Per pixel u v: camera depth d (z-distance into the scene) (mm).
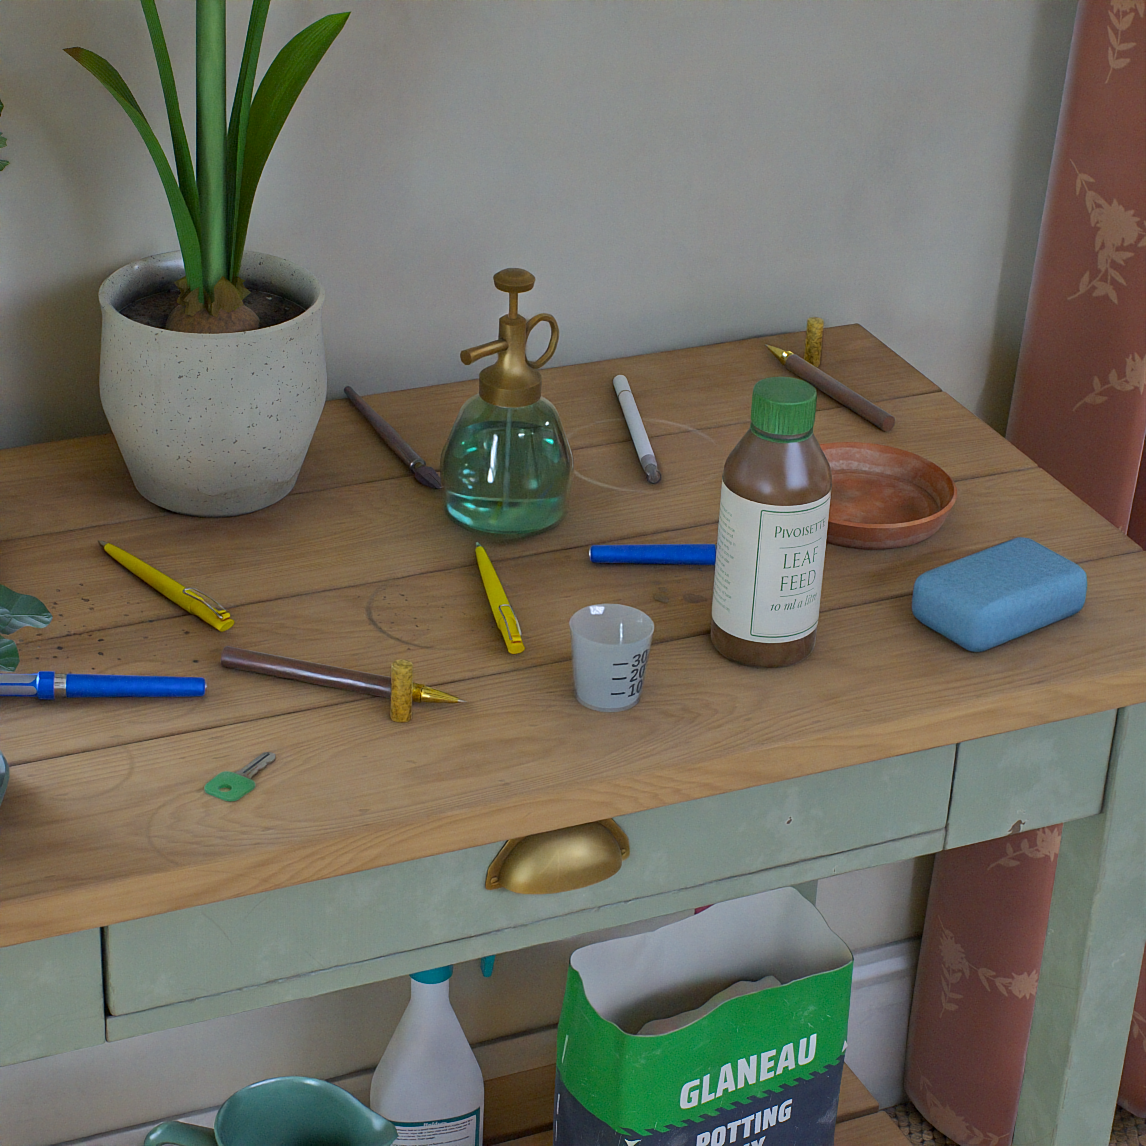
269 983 1547
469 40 1878
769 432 1585
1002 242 2144
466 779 1528
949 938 2386
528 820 1526
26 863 1440
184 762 1530
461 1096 2062
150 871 1440
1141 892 1801
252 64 1679
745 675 1638
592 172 1965
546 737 1569
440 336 1975
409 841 1498
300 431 1754
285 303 1796
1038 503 1849
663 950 1965
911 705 1617
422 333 1968
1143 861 1788
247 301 1795
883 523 1802
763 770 1581
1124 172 2019
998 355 2193
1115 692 1669
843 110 2028
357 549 1750
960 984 2388
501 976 2277
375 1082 2066
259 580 1710
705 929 1980
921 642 1681
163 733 1555
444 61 1878
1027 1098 1906
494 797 1514
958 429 1940
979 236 2132
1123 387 2078
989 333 2180
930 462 1846
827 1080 1957
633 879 1618
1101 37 2003
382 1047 2259
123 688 1578
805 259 2075
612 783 1539
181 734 1555
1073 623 1710
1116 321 2064
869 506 1822
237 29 1806
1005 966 2345
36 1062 2122
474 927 1585
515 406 1739
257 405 1719
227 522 1773
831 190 2056
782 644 1635
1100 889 1783
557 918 1613
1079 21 2018
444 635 1663
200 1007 1535
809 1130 1969
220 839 1467
